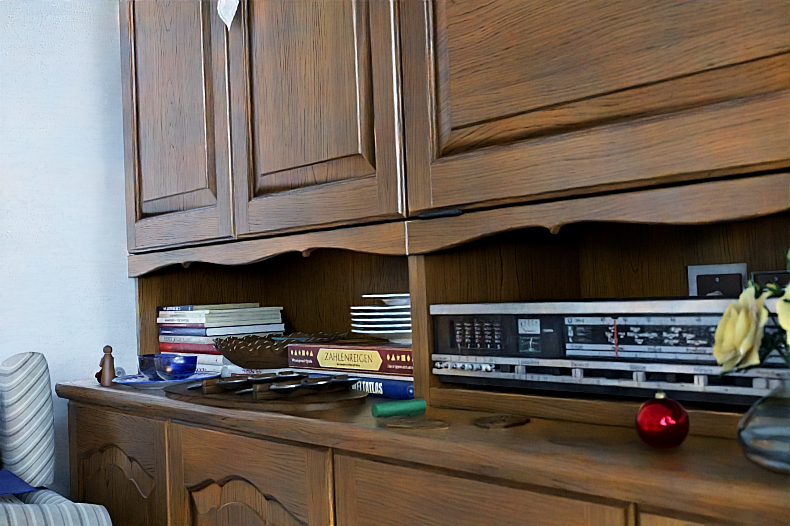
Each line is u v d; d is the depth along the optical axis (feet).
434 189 4.869
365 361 5.584
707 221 3.659
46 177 8.626
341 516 4.636
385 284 7.273
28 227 8.509
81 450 7.300
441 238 4.852
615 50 3.971
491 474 3.760
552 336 4.402
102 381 6.996
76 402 7.408
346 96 5.455
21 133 8.510
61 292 8.660
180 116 7.087
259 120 6.206
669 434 3.410
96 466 7.117
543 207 4.309
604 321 4.198
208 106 6.783
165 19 7.258
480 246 5.303
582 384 4.277
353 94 5.402
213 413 5.499
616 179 3.974
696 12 3.669
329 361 5.871
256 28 6.218
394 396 5.413
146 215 7.641
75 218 8.769
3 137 8.414
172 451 6.071
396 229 5.134
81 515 5.915
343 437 4.501
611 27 3.986
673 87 3.774
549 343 4.417
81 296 8.770
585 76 4.097
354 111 5.397
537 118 4.340
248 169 6.331
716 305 3.707
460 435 4.030
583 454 3.476
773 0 3.423
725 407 3.826
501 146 4.536
